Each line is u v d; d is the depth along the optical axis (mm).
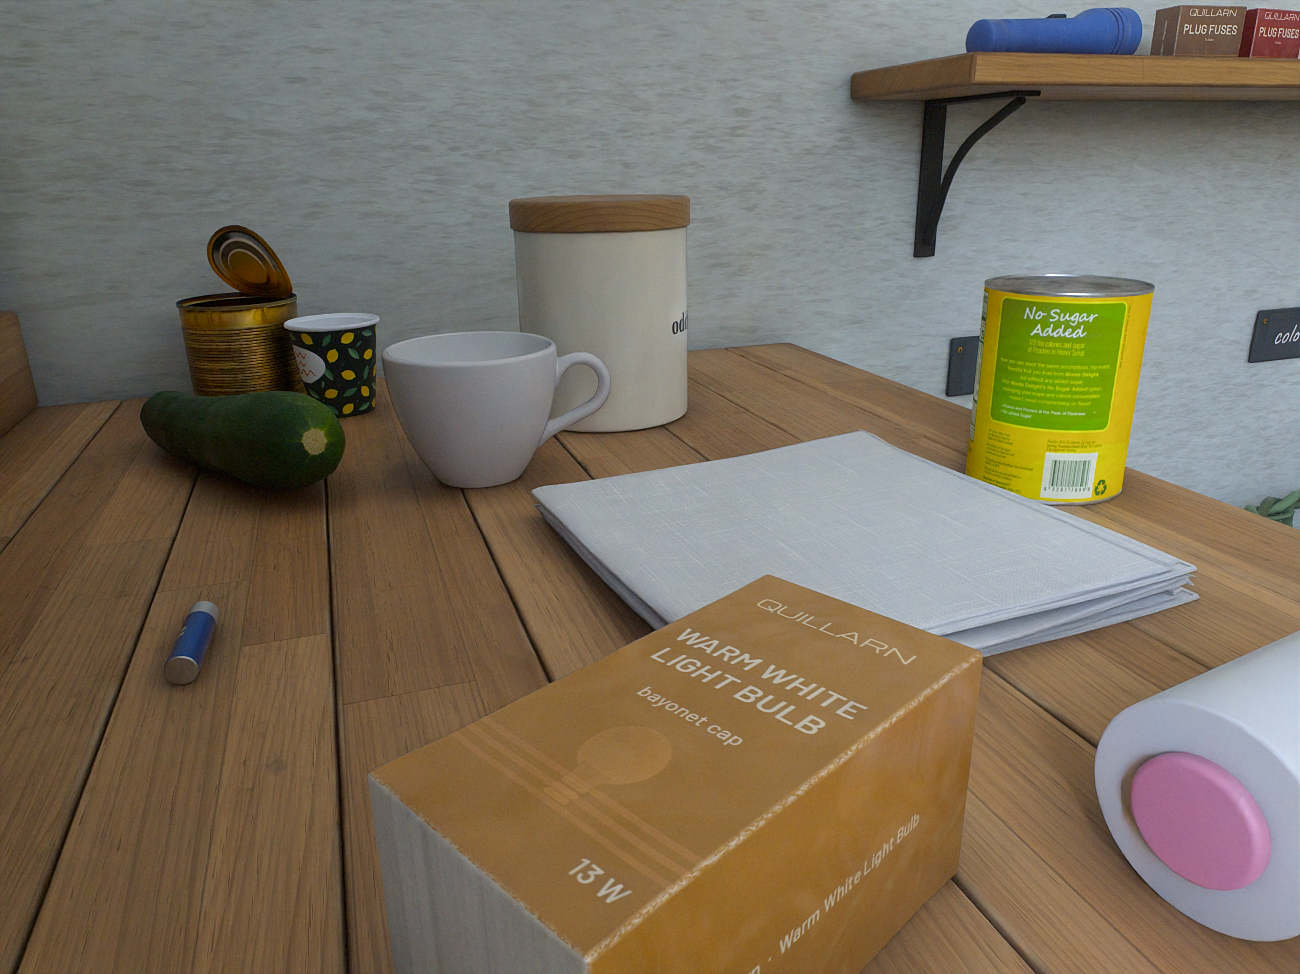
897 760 181
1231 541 404
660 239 555
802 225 831
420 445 472
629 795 156
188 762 266
